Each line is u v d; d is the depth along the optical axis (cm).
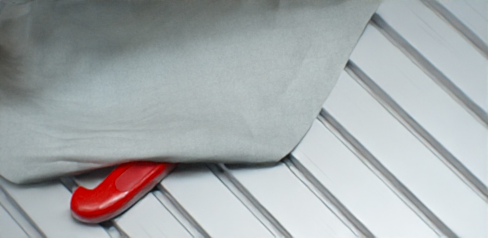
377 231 106.0
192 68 112.9
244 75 112.1
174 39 112.9
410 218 106.4
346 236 105.8
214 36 112.9
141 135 106.0
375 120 110.6
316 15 112.6
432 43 114.0
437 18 115.2
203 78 112.2
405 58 113.3
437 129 110.1
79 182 108.4
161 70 113.0
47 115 109.5
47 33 113.2
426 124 110.4
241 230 106.2
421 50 113.7
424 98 111.5
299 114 110.7
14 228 106.6
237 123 108.8
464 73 112.6
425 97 111.6
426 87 112.0
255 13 111.9
